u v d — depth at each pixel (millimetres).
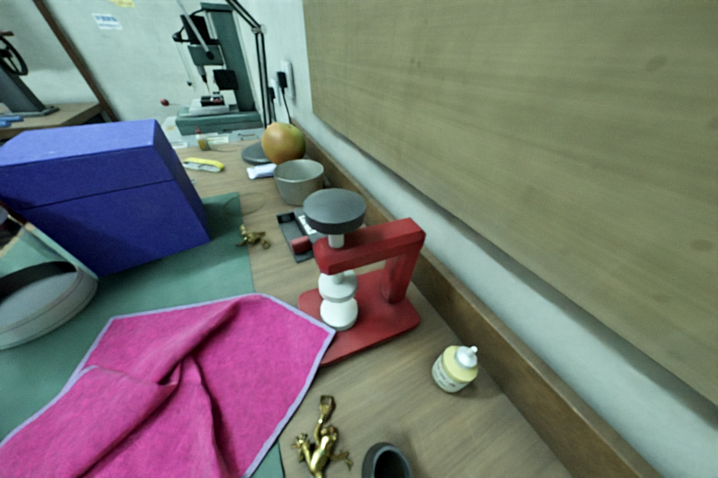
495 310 212
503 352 194
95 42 1181
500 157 152
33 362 218
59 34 1100
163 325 247
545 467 172
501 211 162
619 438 141
